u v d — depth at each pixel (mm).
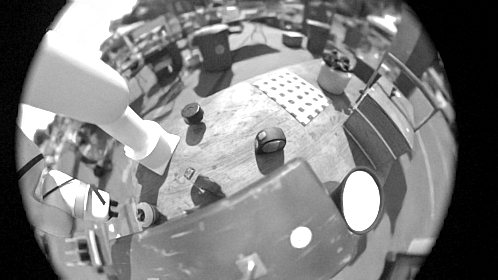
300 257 82
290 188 120
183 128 373
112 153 1397
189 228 111
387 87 181
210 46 1432
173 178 298
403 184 571
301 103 360
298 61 1834
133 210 403
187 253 97
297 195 115
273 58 1932
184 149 336
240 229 107
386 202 595
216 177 287
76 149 719
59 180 59
